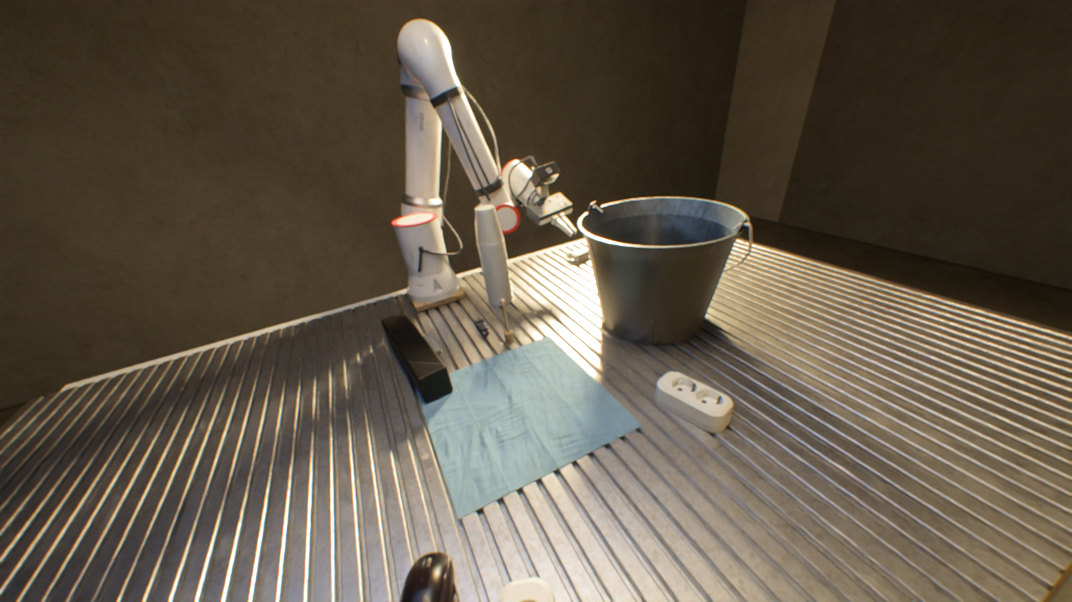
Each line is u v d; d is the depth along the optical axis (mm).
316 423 686
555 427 603
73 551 507
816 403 593
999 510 434
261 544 490
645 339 762
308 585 442
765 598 382
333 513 516
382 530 488
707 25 3296
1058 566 383
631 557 428
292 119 2323
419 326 953
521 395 674
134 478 605
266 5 2062
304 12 2140
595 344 789
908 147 2706
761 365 681
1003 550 398
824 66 3000
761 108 3533
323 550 471
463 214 3070
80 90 1909
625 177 3622
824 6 2885
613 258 675
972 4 2262
